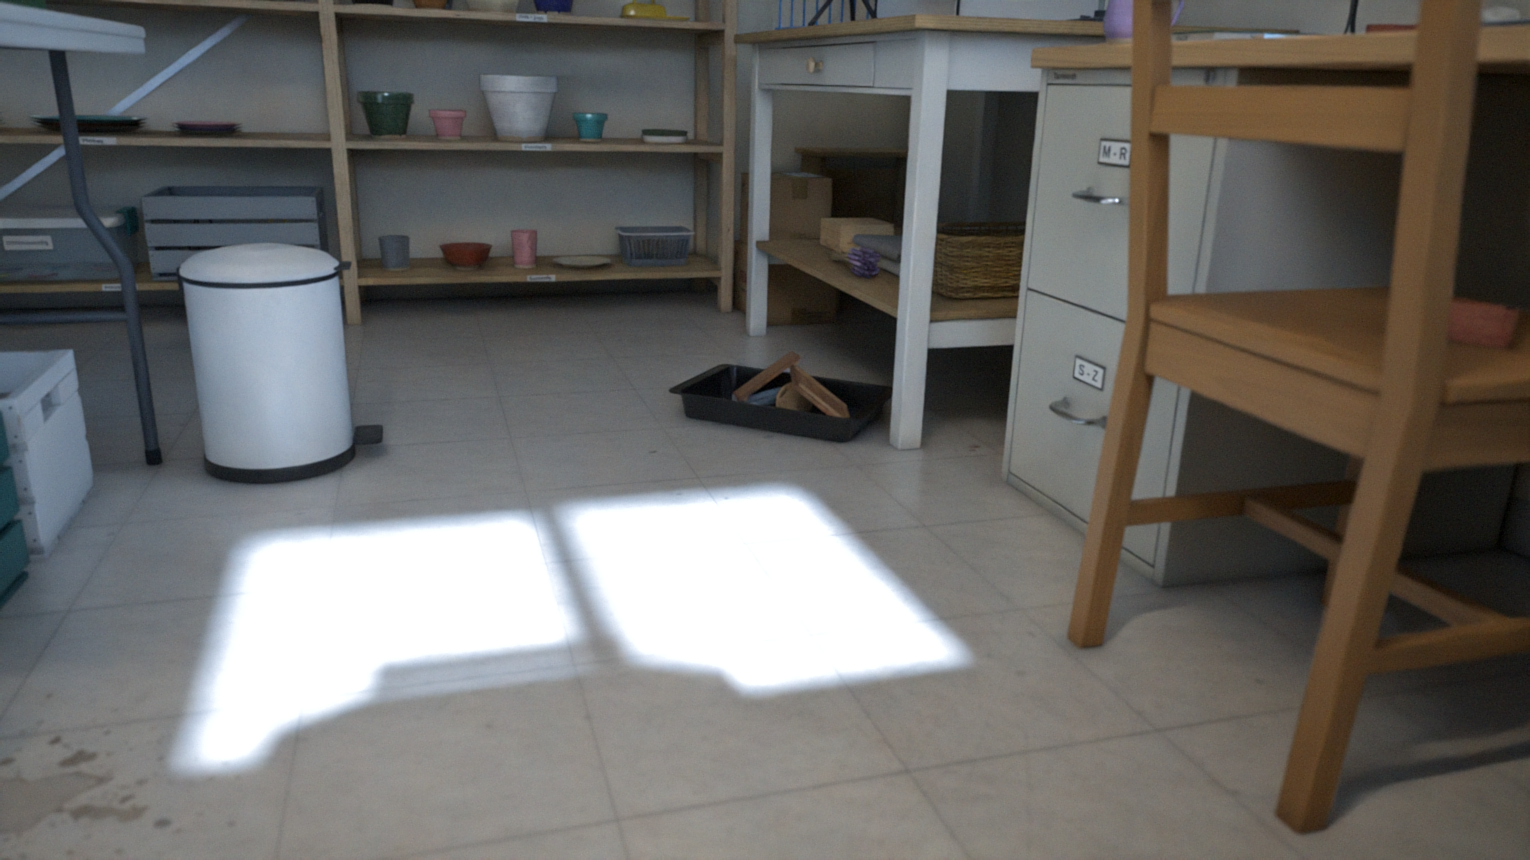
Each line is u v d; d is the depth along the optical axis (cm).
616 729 121.3
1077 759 118.3
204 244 296.2
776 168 371.1
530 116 315.3
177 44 310.7
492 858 101.0
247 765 113.6
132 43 178.9
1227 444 155.4
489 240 350.5
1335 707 103.7
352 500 183.9
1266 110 105.8
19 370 176.7
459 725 121.4
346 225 302.3
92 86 307.7
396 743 117.9
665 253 353.9
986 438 225.6
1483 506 173.8
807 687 130.8
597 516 180.0
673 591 154.3
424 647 137.6
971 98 336.3
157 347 279.6
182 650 135.5
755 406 224.4
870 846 103.9
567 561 163.0
